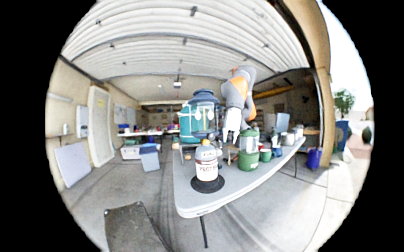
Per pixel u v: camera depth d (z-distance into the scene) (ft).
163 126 18.398
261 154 1.694
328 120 2.357
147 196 2.662
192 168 1.678
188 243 1.003
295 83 8.897
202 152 1.085
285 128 3.674
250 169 1.377
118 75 4.120
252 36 2.642
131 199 2.131
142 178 3.926
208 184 1.051
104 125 4.774
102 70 2.609
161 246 0.462
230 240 1.089
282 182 3.060
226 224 1.705
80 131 1.909
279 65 4.436
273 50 3.183
